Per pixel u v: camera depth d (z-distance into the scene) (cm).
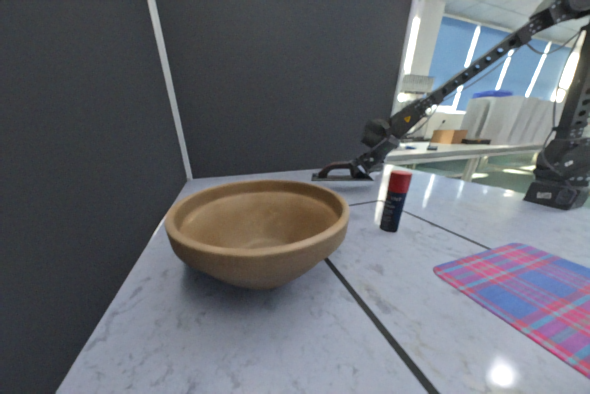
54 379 18.4
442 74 537.6
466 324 24.3
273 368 20.1
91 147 28.1
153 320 25.3
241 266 18.7
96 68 31.9
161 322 25.0
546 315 25.2
